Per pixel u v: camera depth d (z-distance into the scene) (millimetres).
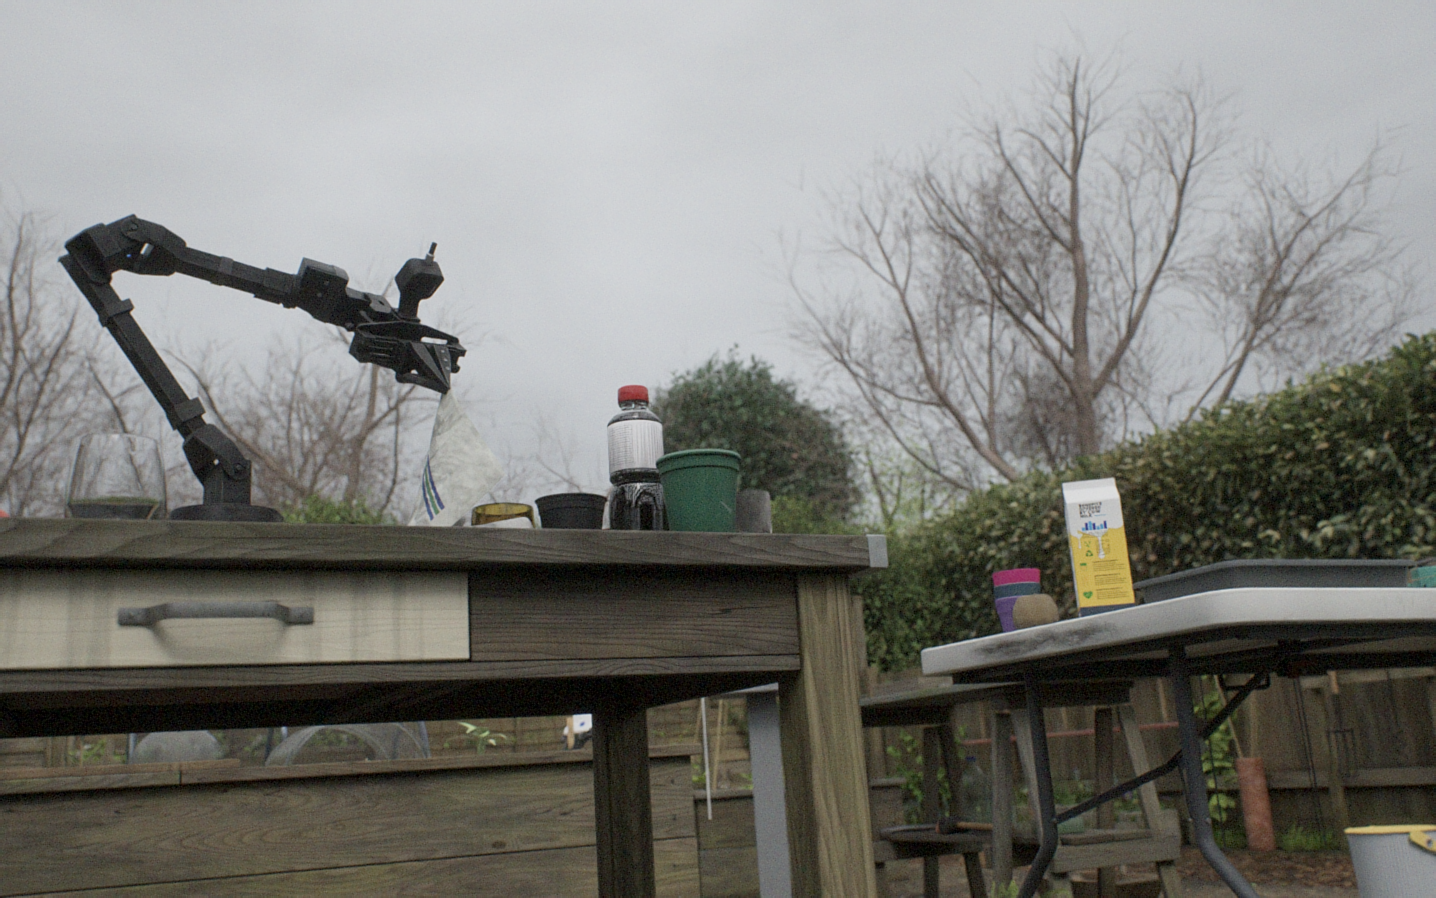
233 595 1212
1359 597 1809
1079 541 2222
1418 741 6036
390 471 15044
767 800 4262
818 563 1454
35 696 1370
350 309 1677
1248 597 1722
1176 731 7270
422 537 1272
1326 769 6322
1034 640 2058
